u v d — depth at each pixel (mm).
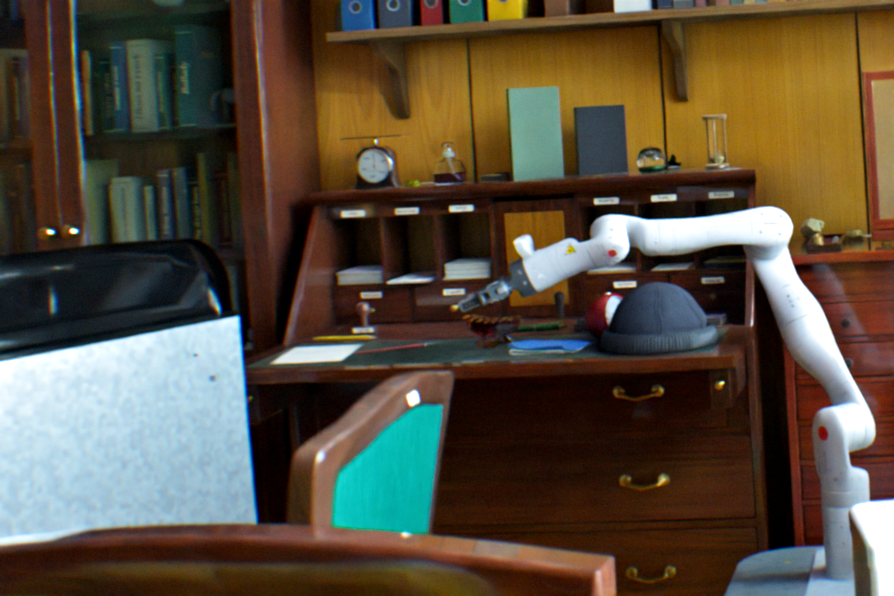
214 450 2902
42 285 2613
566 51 3968
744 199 3901
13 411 2484
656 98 3950
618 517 3454
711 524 3438
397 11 3734
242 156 3649
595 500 3458
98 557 1253
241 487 2960
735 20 3931
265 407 3247
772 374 3801
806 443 3487
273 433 3653
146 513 2734
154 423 2769
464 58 3990
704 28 3937
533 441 3477
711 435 3445
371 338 3528
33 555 1259
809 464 3488
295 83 3865
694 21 3860
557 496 3465
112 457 2672
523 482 3471
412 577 1228
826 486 3069
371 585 1231
